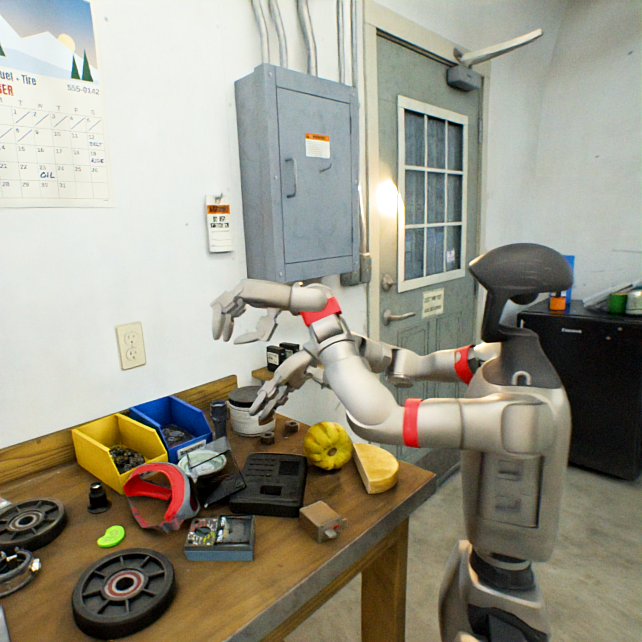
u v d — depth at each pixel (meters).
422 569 1.717
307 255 1.221
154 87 1.004
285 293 0.668
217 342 1.211
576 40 2.516
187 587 0.577
